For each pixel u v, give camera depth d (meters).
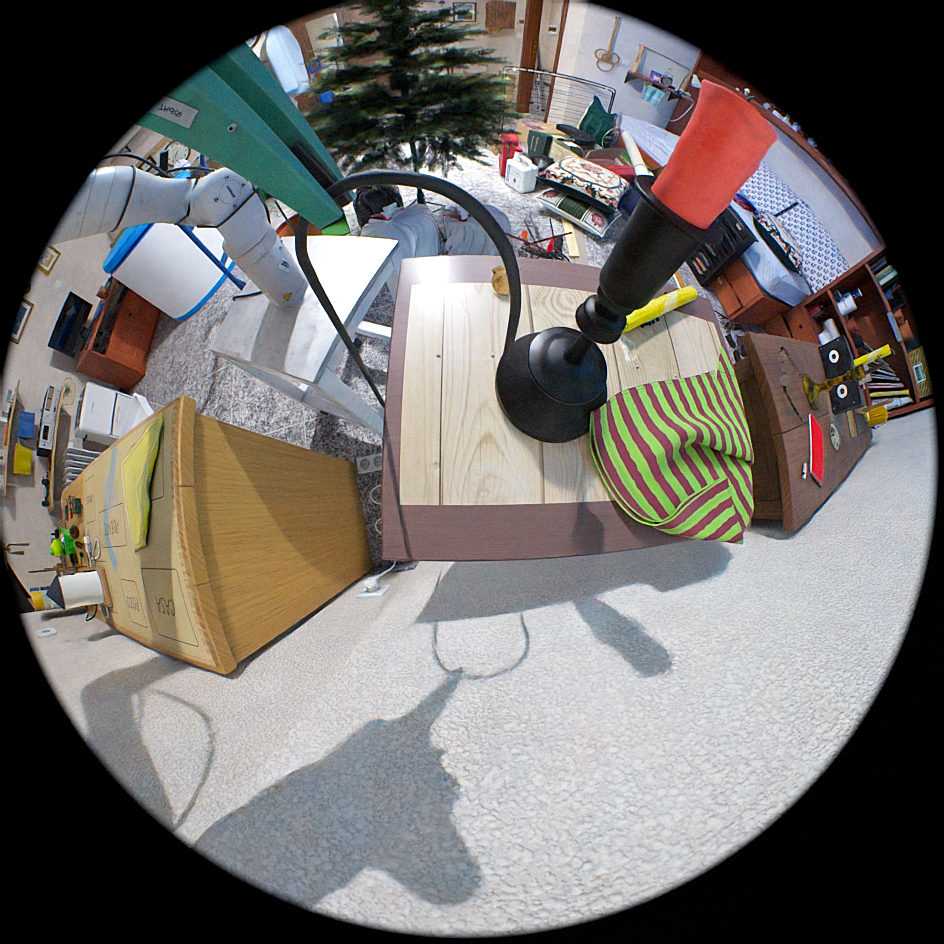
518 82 1.078
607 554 0.626
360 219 1.064
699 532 0.272
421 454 0.300
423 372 0.311
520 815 0.065
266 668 0.294
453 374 0.310
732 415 0.297
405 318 0.321
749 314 1.022
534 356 0.243
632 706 0.127
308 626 0.481
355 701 0.190
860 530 0.123
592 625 0.263
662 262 0.090
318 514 0.697
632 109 0.798
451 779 0.100
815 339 0.712
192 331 1.162
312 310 0.455
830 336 0.612
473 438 0.302
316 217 0.062
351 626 0.479
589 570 0.442
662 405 0.303
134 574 0.237
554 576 0.463
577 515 0.292
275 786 0.070
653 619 0.227
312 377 0.437
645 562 0.491
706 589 0.292
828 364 0.269
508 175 1.171
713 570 0.332
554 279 0.328
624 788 0.063
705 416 0.296
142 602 0.231
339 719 0.161
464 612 0.391
